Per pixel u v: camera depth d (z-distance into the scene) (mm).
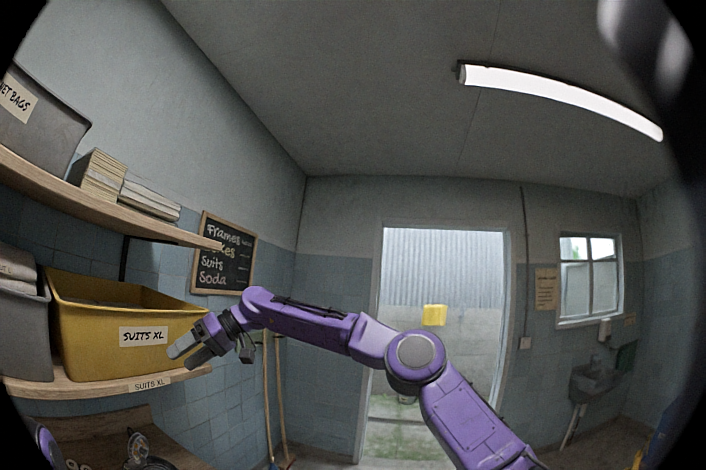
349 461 1369
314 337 395
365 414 1510
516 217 1617
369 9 603
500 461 151
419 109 1123
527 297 1438
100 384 180
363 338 358
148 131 595
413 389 291
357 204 1899
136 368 283
